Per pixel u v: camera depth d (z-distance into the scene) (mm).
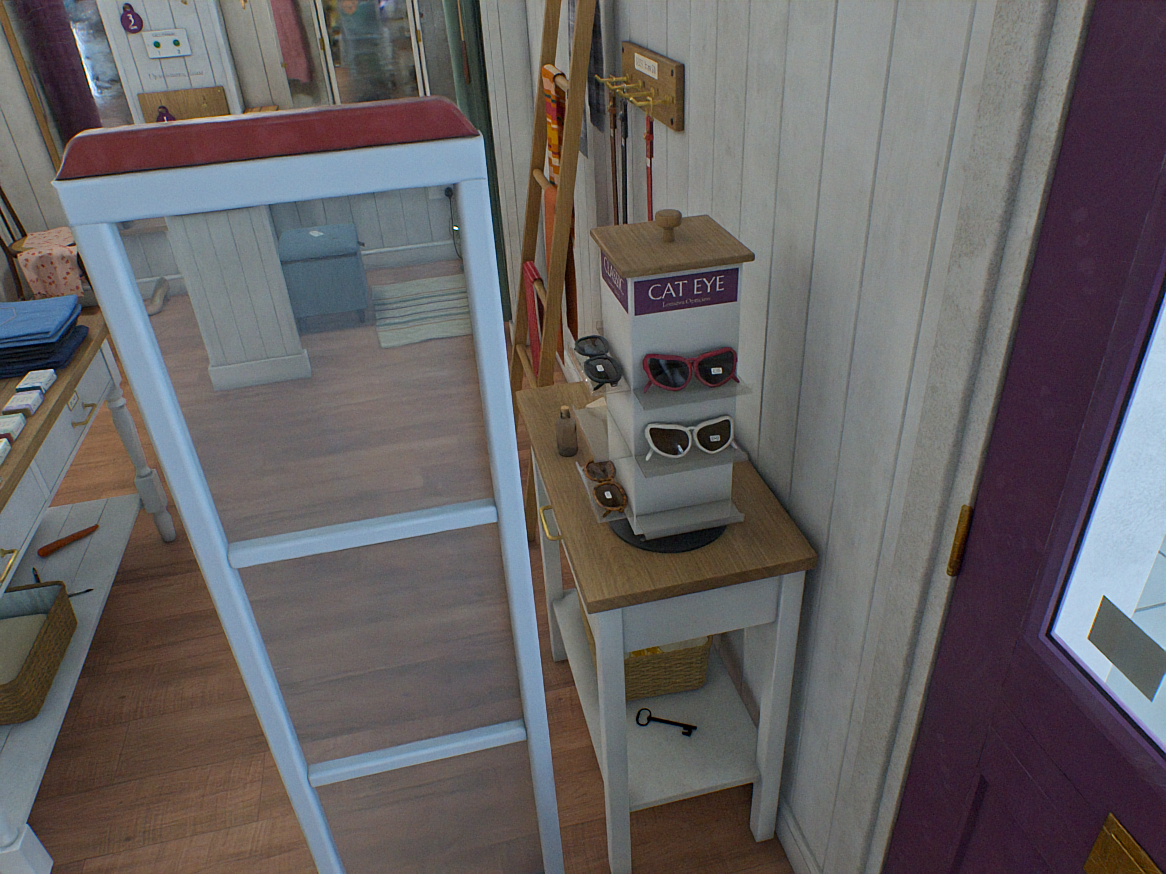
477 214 809
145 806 1934
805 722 1575
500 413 927
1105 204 706
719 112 1500
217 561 941
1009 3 749
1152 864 770
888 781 1267
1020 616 906
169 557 2706
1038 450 837
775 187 1328
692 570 1338
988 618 963
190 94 3065
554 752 2008
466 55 3266
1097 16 682
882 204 1038
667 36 1706
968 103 853
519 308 2719
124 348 796
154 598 2542
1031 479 854
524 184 3529
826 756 1502
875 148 1033
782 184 1301
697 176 1664
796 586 1408
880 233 1053
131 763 2037
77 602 2258
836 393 1240
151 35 2947
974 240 851
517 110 3371
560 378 3610
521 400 1831
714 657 1946
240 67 4192
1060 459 808
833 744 1462
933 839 1170
